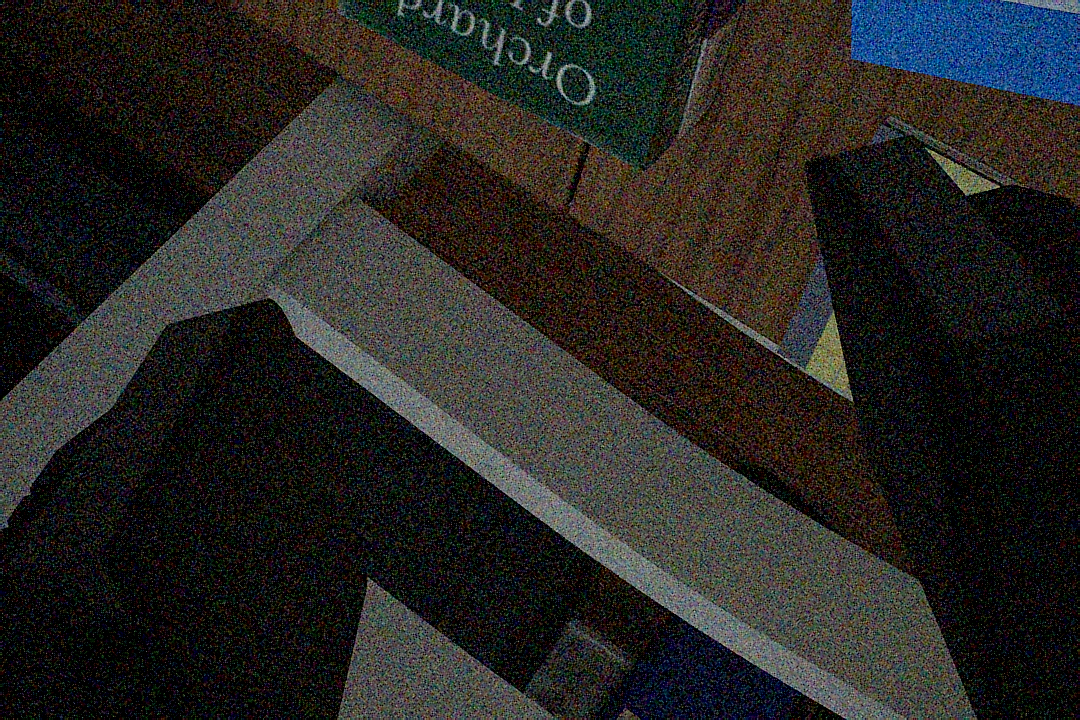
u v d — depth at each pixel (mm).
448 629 1609
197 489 81
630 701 1724
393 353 530
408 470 1719
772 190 491
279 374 101
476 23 450
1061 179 434
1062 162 430
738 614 511
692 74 447
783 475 1759
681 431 1805
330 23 550
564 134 524
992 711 74
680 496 533
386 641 491
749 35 458
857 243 83
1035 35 382
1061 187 435
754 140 482
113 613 73
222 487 85
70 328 1978
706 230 517
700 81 453
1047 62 384
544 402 538
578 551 1721
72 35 1942
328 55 561
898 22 399
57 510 78
